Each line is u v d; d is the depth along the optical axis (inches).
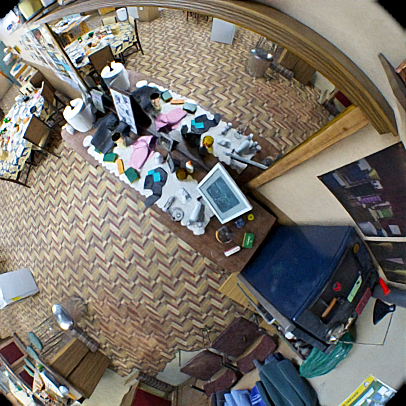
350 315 19.80
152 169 46.79
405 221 10.90
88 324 73.29
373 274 19.98
